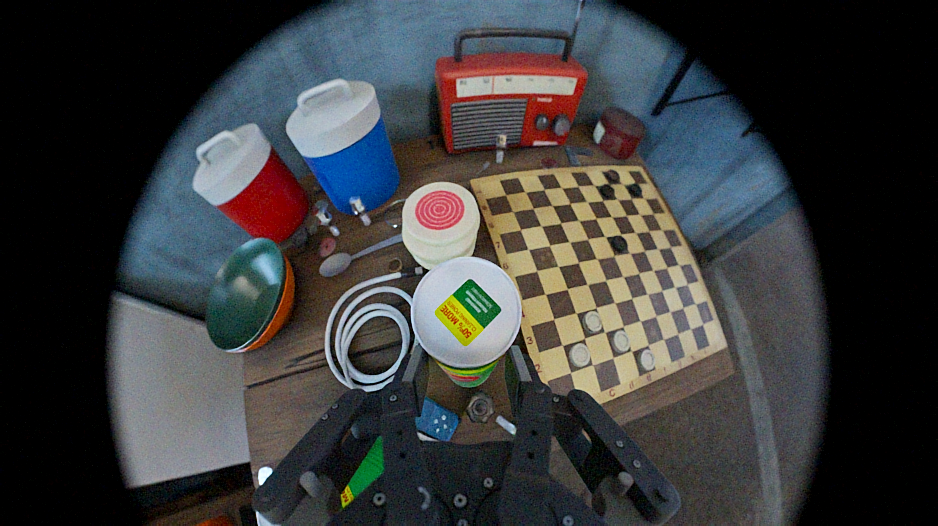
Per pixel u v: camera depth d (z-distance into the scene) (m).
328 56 0.211
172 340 0.500
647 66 0.269
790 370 1.022
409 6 0.180
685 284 0.313
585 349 0.287
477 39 0.238
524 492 0.052
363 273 0.331
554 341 0.298
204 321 0.675
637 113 0.372
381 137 0.263
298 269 0.335
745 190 0.614
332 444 0.074
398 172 0.351
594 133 0.372
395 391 0.096
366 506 0.056
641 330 0.300
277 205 0.289
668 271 0.317
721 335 0.298
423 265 0.321
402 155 0.374
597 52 0.257
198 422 0.554
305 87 0.238
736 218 0.826
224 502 0.655
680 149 0.463
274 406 0.299
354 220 0.350
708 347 0.295
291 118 0.213
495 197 0.337
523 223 0.328
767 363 1.035
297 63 0.202
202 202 0.318
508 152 0.373
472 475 0.066
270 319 0.249
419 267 0.320
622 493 0.061
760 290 1.126
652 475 0.060
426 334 0.132
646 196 0.344
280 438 0.291
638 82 0.303
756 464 0.930
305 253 0.340
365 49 0.219
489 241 0.337
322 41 0.189
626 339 0.290
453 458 0.071
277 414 0.297
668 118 0.375
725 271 1.145
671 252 0.323
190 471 0.483
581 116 0.387
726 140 0.409
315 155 0.230
